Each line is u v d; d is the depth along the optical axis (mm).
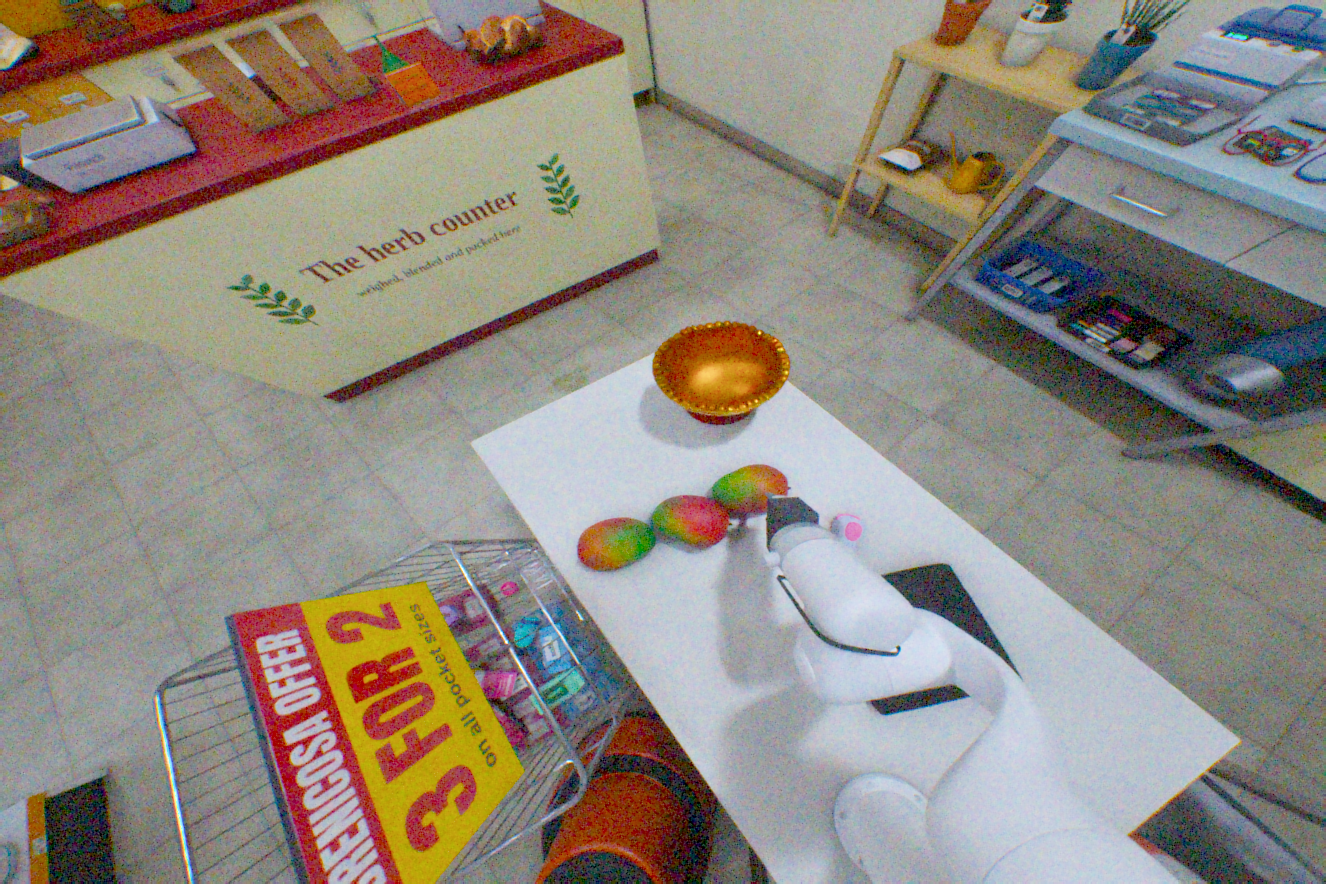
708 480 667
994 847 165
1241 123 797
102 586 1448
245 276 1117
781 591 584
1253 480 1275
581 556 563
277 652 318
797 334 1674
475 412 1640
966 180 1361
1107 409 1418
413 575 1370
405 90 977
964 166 1341
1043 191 1351
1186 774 464
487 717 437
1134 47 908
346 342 1460
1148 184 841
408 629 440
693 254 1931
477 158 1147
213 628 1349
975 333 1602
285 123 1013
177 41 1483
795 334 1674
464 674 456
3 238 860
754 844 469
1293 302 1110
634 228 1667
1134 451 1301
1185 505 1260
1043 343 1556
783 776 493
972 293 1347
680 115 2468
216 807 1131
